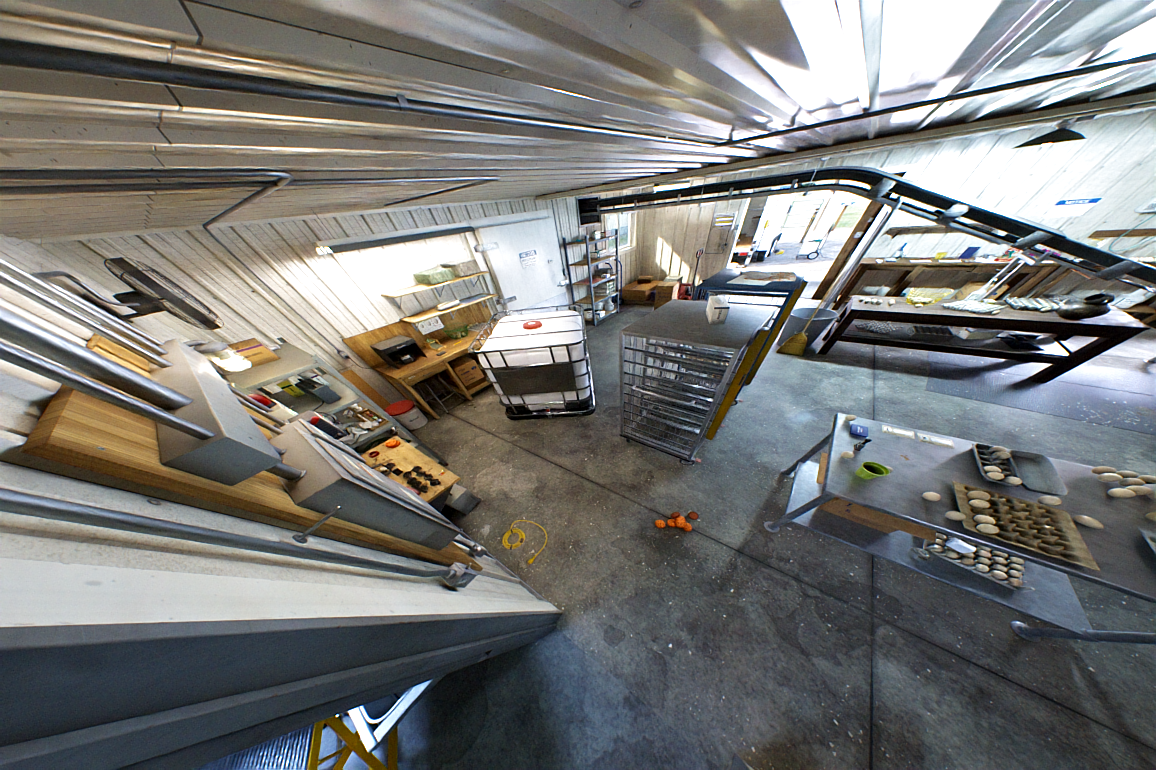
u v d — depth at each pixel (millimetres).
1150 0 464
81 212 942
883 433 1458
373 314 2748
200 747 261
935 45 534
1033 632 1271
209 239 1839
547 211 3758
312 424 1019
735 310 1621
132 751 208
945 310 2746
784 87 658
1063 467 1199
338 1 257
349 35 303
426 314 2967
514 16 307
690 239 5359
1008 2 413
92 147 494
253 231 1961
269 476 583
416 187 1443
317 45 298
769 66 530
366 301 2659
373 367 2906
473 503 2159
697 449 2240
